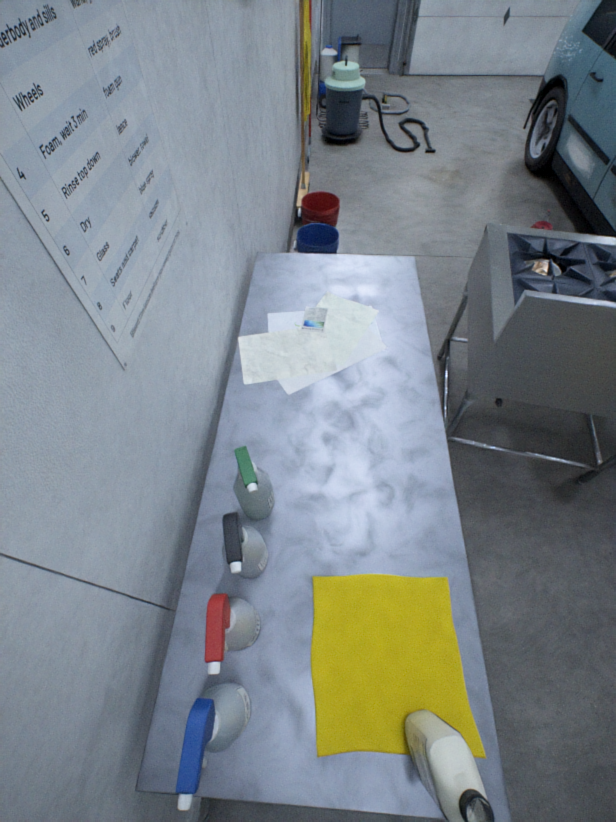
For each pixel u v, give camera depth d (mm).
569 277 1487
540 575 1653
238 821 1239
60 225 434
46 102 404
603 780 1285
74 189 455
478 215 3319
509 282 1445
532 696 1416
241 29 1210
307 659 742
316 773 649
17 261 378
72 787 510
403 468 972
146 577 707
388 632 764
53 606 455
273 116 1931
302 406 1085
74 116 449
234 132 1184
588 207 2889
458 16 4963
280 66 2090
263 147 1693
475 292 1659
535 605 1587
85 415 500
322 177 3745
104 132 509
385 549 858
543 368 1283
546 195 3502
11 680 396
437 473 963
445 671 727
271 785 641
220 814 1249
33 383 407
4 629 384
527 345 1220
